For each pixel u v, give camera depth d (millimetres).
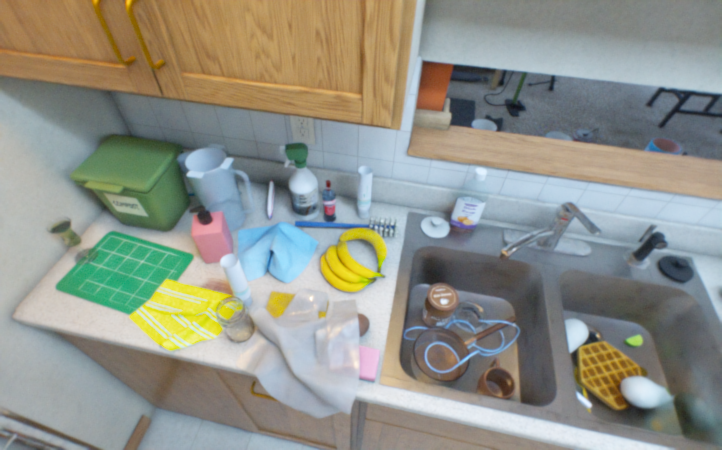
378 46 556
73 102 1028
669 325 1084
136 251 1086
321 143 1116
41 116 949
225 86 663
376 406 913
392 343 917
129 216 1104
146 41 630
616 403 1000
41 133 956
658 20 730
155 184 999
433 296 1084
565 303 1175
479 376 1058
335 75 613
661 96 3478
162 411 1665
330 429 1234
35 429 634
